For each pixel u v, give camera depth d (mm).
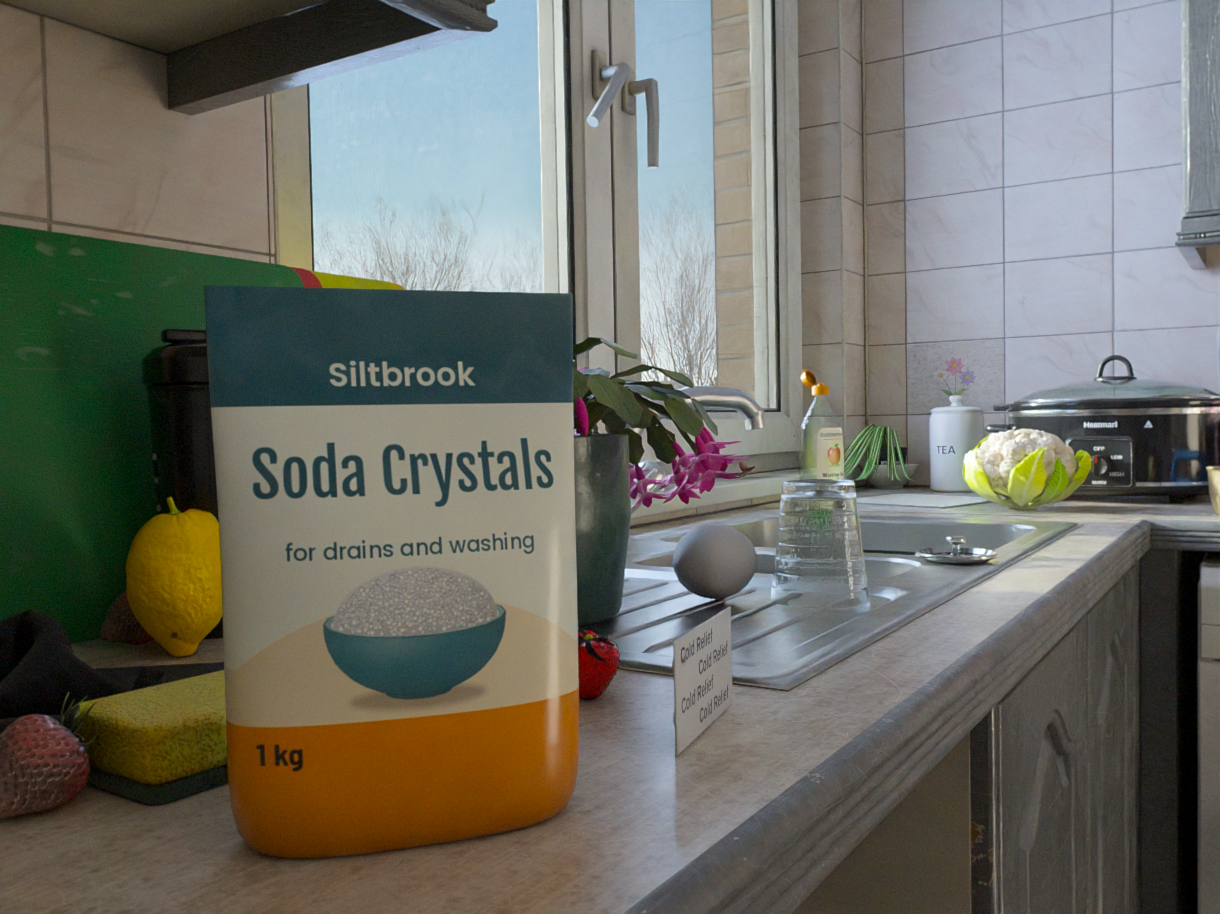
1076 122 2059
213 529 688
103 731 434
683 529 1430
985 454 1639
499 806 376
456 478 376
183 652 689
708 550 859
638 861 357
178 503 740
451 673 368
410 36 719
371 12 738
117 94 829
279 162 1058
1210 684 1419
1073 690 1021
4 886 347
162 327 835
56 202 788
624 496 804
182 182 878
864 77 2277
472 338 396
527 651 380
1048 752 922
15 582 715
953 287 2198
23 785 398
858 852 812
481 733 372
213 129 904
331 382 376
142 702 455
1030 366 2122
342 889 339
